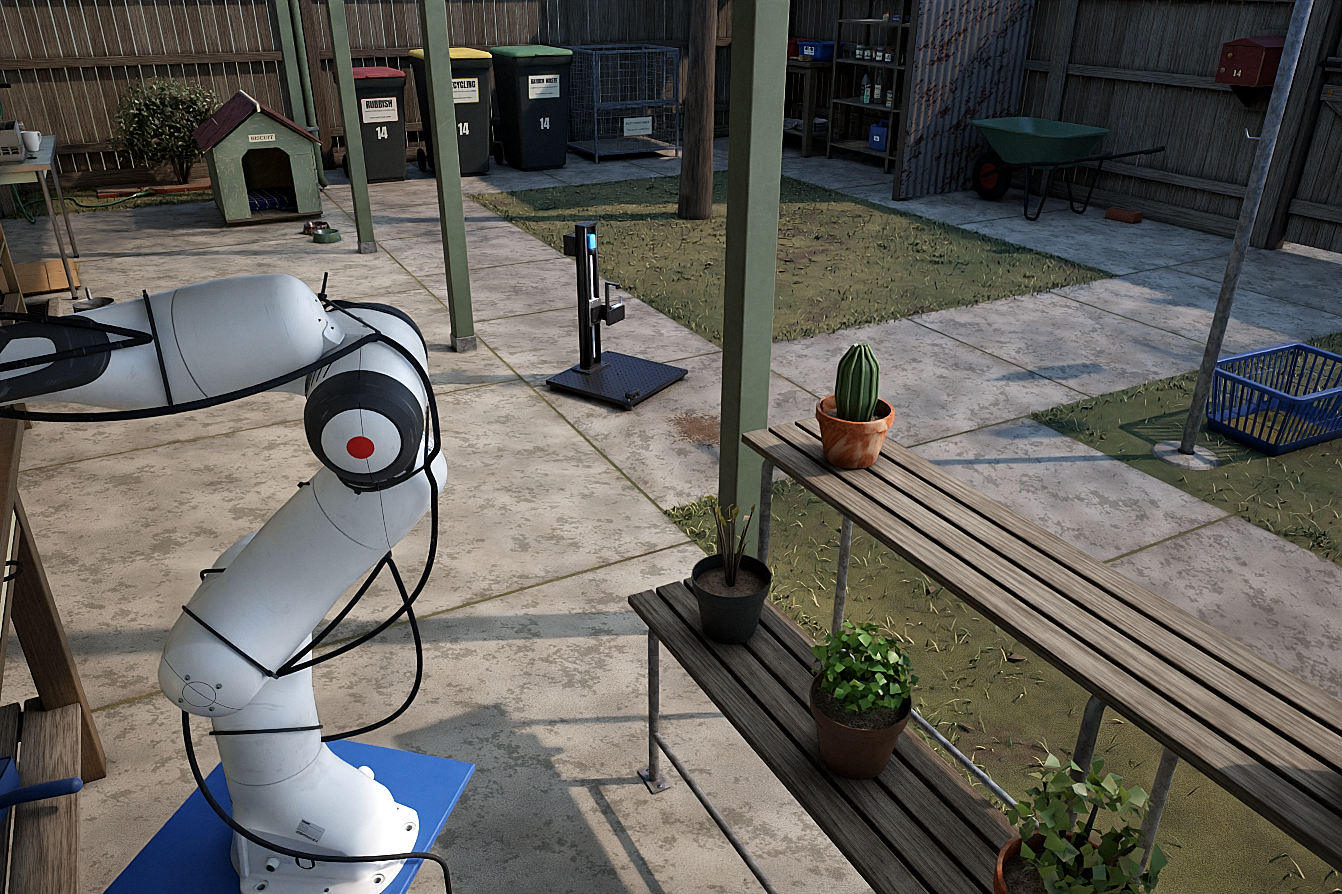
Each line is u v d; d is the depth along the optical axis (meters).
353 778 1.176
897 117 9.448
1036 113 8.006
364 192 6.152
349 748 1.347
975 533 1.671
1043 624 1.438
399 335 0.937
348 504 0.955
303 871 1.136
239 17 8.239
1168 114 7.000
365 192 6.155
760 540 2.061
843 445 1.853
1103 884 1.162
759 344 2.350
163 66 8.116
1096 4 7.324
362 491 0.941
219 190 6.841
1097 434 3.862
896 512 1.735
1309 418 4.001
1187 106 6.863
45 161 5.110
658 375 4.289
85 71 7.877
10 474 1.685
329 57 8.640
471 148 8.547
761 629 1.951
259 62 8.438
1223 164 6.721
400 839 1.195
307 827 1.115
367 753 1.339
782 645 1.921
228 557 1.076
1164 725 1.245
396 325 0.953
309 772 1.130
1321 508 3.327
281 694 1.093
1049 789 1.171
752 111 2.095
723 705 1.748
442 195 4.351
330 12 5.671
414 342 0.954
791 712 1.732
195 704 0.954
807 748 1.652
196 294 0.850
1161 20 6.902
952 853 1.457
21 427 1.898
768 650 1.890
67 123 7.954
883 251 6.329
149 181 8.370
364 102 8.023
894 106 8.613
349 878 1.136
